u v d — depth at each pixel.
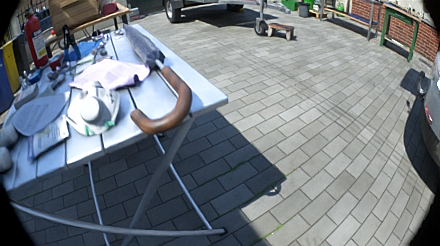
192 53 2.314
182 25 3.385
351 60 2.136
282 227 0.798
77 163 0.261
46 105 0.376
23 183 0.205
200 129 1.333
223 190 0.981
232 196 0.952
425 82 1.781
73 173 1.037
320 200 0.880
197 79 0.417
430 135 0.663
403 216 0.662
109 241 0.730
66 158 0.265
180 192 0.977
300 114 1.400
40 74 0.544
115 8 1.033
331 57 2.176
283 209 0.872
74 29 0.875
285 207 0.879
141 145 1.237
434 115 0.631
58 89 0.444
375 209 0.761
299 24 3.307
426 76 1.932
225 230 0.799
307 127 1.294
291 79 1.776
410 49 2.157
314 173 1.013
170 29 3.242
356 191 0.877
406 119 1.260
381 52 2.470
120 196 0.943
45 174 0.231
